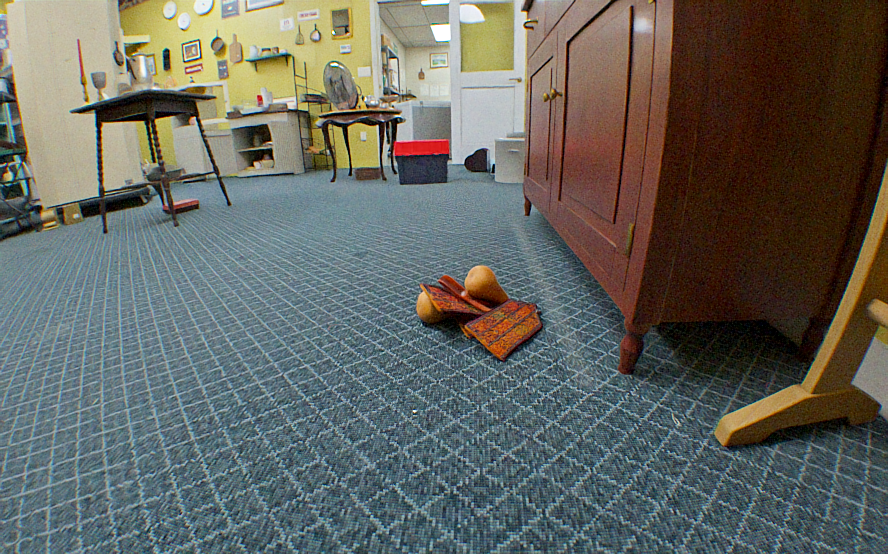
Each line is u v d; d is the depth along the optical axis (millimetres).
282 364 569
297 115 3954
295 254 1126
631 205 472
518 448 405
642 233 440
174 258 1138
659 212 408
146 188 2596
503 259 1030
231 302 796
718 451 365
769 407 353
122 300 809
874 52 293
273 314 738
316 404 481
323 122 2693
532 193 1299
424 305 660
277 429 433
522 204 1808
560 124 854
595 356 572
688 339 600
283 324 697
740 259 430
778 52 320
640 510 312
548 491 346
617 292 529
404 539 302
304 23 3744
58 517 261
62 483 303
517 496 344
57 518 260
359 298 807
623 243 502
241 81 4051
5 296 836
